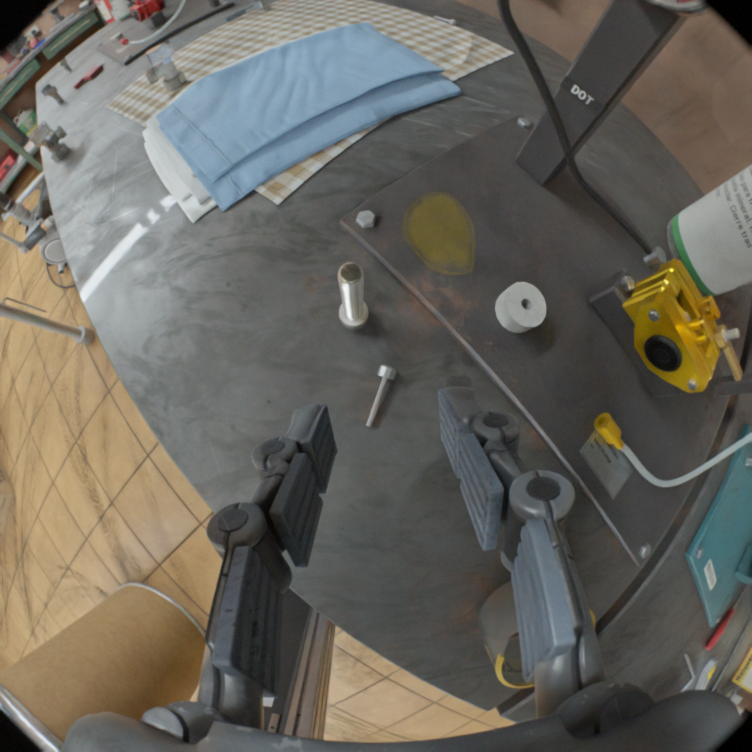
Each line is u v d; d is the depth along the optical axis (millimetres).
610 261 179
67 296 1035
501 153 182
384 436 169
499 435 83
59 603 866
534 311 157
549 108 98
